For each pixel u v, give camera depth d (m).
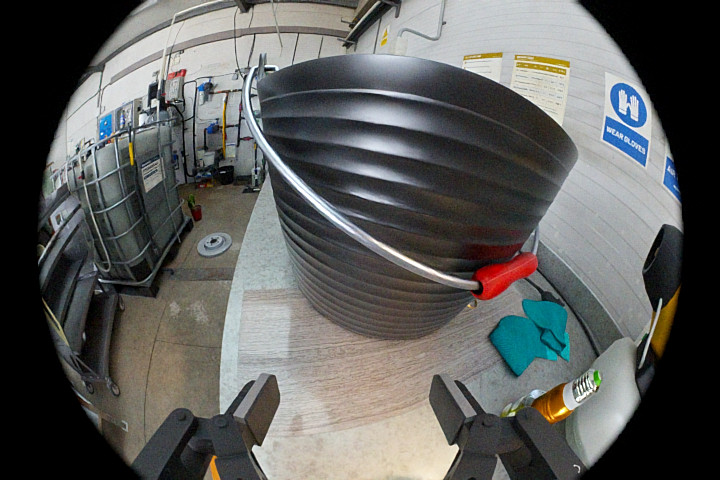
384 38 1.086
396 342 0.206
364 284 0.140
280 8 1.418
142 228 0.828
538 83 0.289
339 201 0.105
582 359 0.157
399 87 0.060
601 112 0.142
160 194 1.001
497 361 0.185
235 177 2.874
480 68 0.467
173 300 0.972
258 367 0.154
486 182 0.078
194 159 2.359
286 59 2.034
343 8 1.667
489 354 0.194
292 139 0.098
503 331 0.204
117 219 0.578
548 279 0.340
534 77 0.292
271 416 0.068
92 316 0.393
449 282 0.095
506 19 0.249
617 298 0.162
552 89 0.256
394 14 0.871
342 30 1.911
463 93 0.054
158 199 0.980
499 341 0.196
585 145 0.226
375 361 0.184
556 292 0.311
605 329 0.168
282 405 0.129
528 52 0.263
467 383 0.165
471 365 0.183
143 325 0.716
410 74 0.055
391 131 0.073
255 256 0.283
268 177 0.571
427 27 0.635
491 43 0.370
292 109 0.087
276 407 0.077
